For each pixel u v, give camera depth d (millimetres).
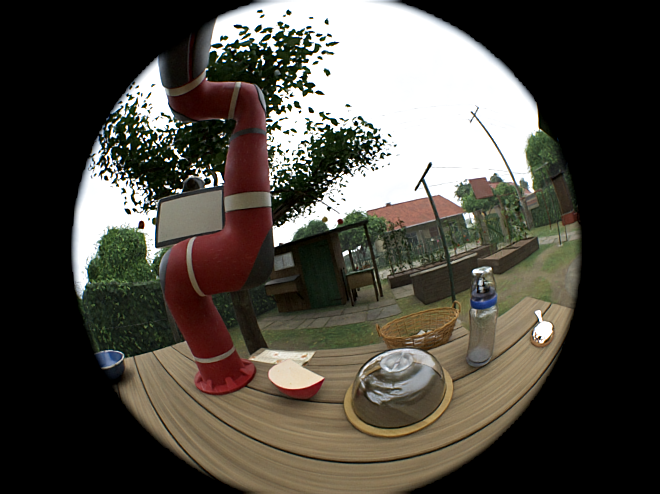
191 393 168
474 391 90
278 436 114
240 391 233
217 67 358
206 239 259
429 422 84
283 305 4197
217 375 239
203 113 179
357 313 2824
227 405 172
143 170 618
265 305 4584
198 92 118
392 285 4012
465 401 85
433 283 2115
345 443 97
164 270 203
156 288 1607
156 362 231
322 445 97
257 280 307
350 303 3714
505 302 936
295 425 144
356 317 2617
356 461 59
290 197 2348
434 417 88
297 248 4158
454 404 94
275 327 2903
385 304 2875
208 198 358
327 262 3903
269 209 312
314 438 113
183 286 219
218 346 278
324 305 3864
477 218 3951
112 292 600
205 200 353
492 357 126
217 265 250
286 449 86
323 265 3925
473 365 145
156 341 1199
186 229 317
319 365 755
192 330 244
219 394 201
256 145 250
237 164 243
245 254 275
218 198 371
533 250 1247
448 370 177
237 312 1627
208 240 258
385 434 95
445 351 236
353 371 294
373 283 3308
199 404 149
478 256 3265
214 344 272
